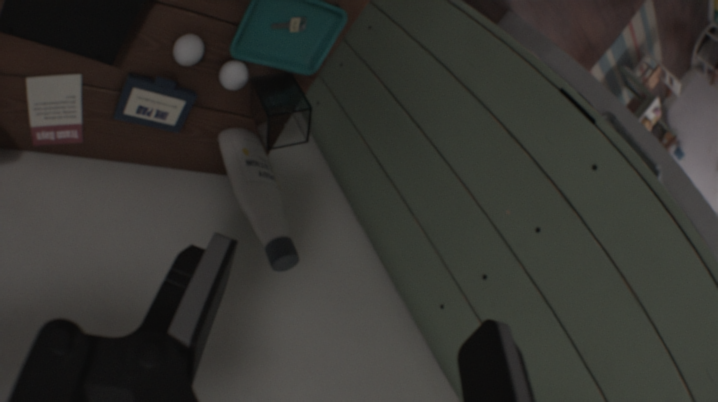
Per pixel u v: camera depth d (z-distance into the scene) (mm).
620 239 450
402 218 748
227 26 464
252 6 437
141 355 59
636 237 432
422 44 740
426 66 730
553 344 507
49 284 341
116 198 494
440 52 706
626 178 449
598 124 484
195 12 430
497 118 613
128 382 55
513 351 105
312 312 582
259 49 511
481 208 630
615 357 430
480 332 117
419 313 698
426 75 728
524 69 577
